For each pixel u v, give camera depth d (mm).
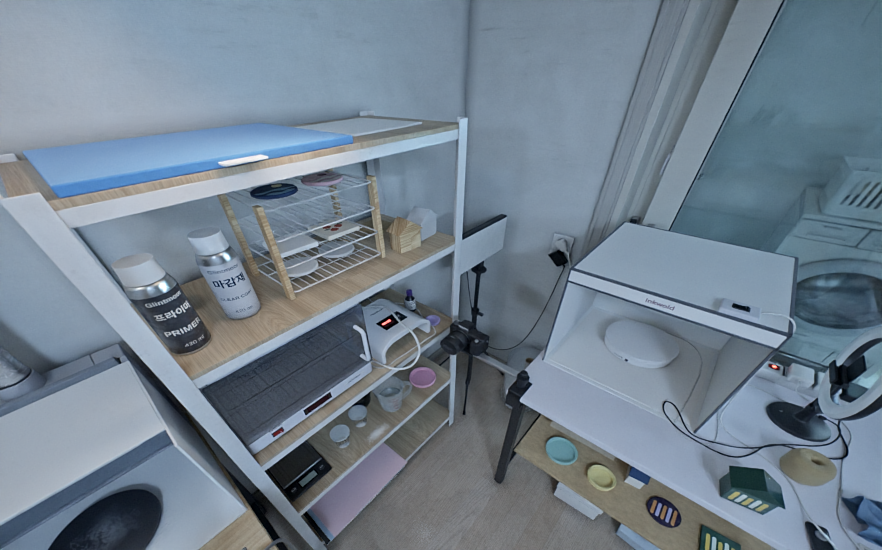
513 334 1741
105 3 548
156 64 621
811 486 731
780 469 763
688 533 1001
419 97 1094
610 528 1251
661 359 992
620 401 928
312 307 705
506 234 1447
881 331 720
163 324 542
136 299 506
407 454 1418
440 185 1362
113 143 570
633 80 912
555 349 1100
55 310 666
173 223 748
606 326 1184
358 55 888
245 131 649
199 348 599
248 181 487
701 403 912
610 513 1052
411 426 1529
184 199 440
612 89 952
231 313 661
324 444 1145
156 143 558
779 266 812
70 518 712
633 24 856
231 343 617
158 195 418
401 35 953
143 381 669
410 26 962
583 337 1140
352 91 919
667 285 756
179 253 782
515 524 1270
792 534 658
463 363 1969
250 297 664
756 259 843
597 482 1127
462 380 1862
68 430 556
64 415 581
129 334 458
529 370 1031
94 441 538
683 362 1033
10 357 597
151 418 571
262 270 844
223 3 652
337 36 830
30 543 675
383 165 1106
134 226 700
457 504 1333
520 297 1579
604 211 1126
